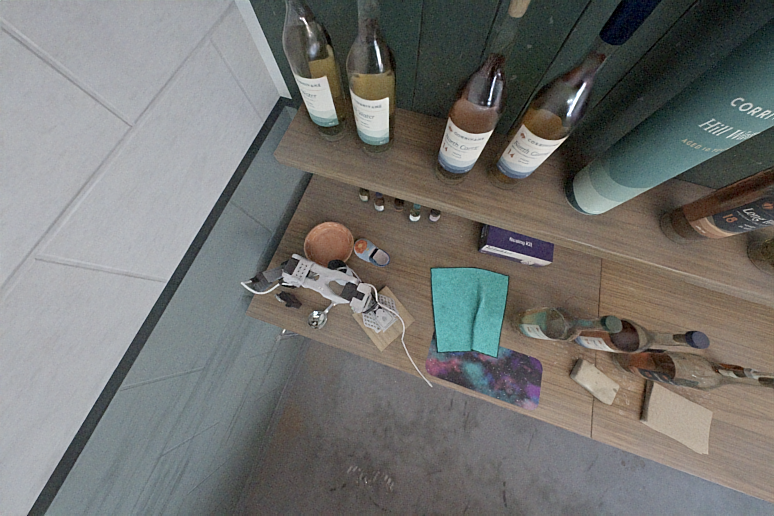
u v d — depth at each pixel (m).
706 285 0.439
